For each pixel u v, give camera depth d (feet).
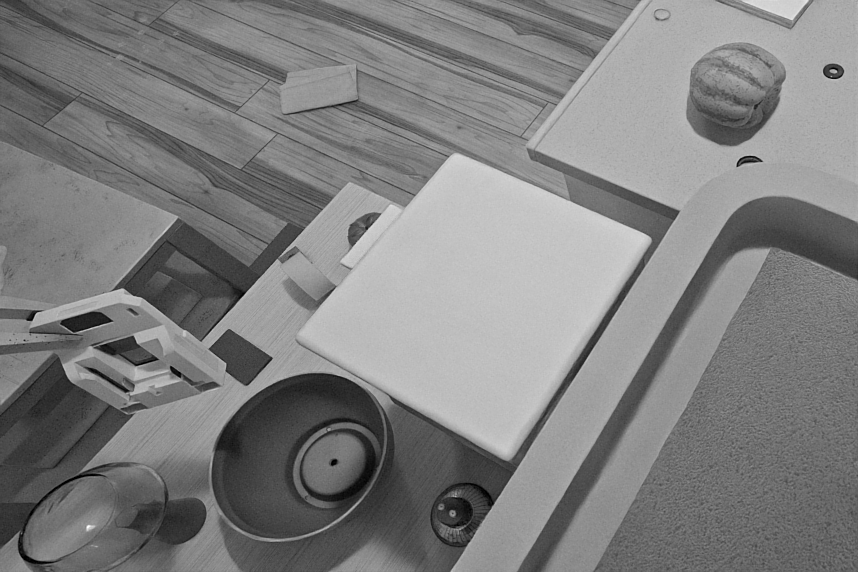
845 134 2.589
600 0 6.329
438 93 5.888
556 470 1.072
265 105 5.925
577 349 1.732
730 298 1.343
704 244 1.246
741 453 1.086
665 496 1.081
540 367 1.712
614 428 1.196
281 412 2.660
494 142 5.600
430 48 6.149
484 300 1.808
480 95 5.852
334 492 2.614
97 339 1.977
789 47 2.815
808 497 1.030
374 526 2.596
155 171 5.645
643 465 1.202
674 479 1.093
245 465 2.553
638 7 2.974
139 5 6.619
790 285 1.253
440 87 5.920
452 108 5.799
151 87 6.096
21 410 3.435
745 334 1.211
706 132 2.629
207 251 4.061
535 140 2.655
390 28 6.295
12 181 3.967
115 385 2.103
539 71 5.949
